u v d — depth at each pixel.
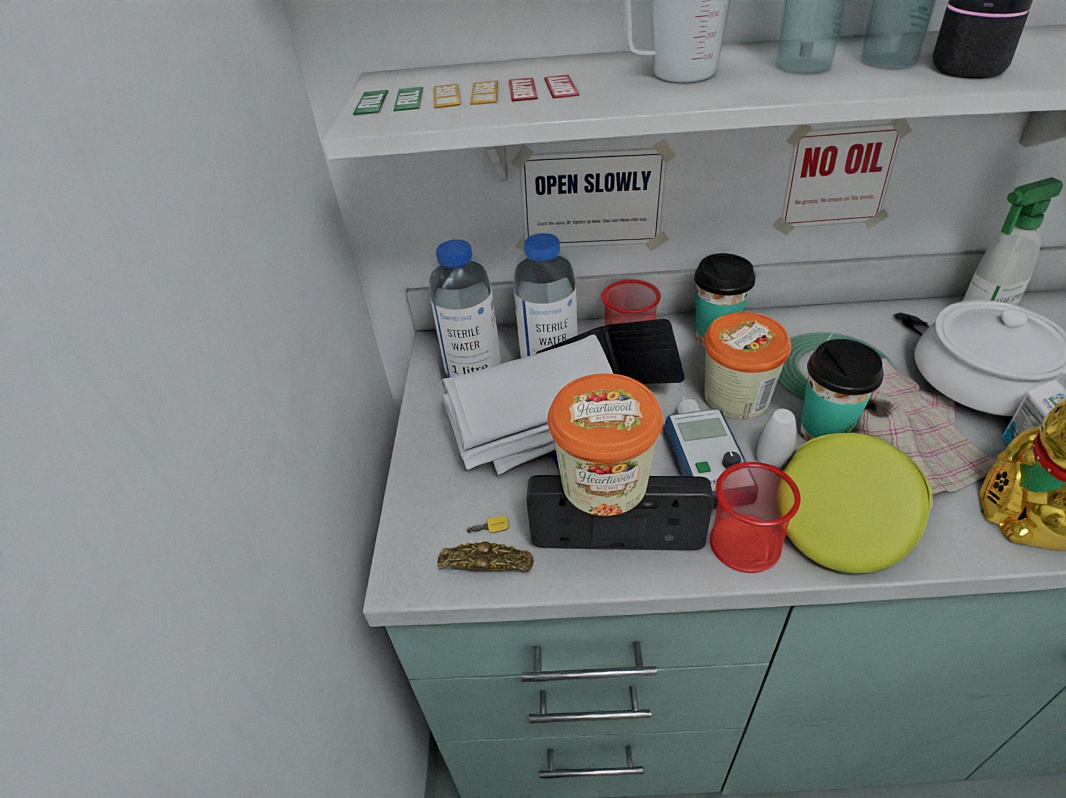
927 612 0.815
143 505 0.491
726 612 0.806
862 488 0.734
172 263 0.549
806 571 0.755
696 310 1.038
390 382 1.251
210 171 0.622
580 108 0.718
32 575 0.381
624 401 0.670
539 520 0.767
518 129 0.699
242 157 0.691
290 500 0.764
